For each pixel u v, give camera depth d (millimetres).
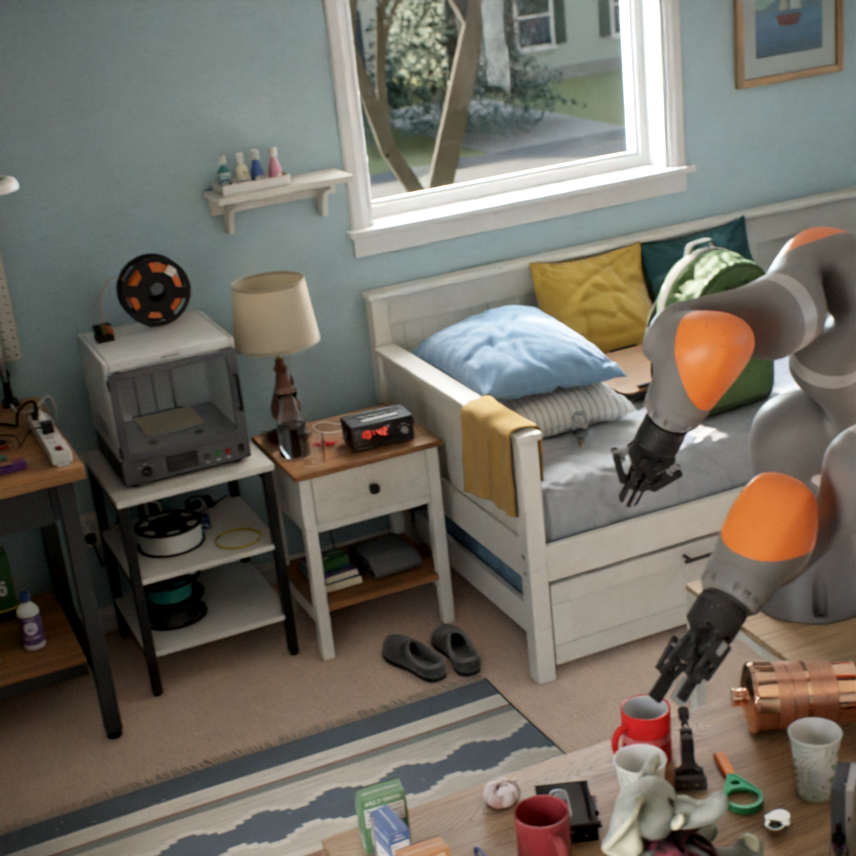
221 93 4307
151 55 4194
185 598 4334
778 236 5204
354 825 3551
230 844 3530
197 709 4145
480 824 2274
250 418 4643
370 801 2203
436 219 4653
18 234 4189
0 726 4170
